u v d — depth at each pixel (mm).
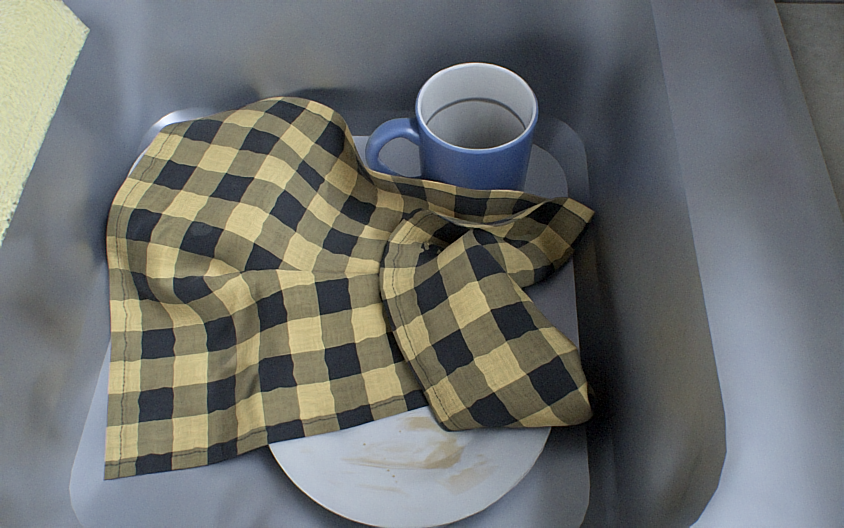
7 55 401
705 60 393
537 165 563
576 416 413
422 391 463
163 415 463
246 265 481
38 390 432
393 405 458
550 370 417
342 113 570
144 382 474
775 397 293
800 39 406
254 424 442
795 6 421
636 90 431
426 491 422
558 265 507
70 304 465
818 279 317
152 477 443
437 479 427
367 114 569
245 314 483
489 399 428
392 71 540
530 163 565
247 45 525
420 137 474
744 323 311
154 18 506
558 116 557
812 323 310
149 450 451
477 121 533
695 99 378
